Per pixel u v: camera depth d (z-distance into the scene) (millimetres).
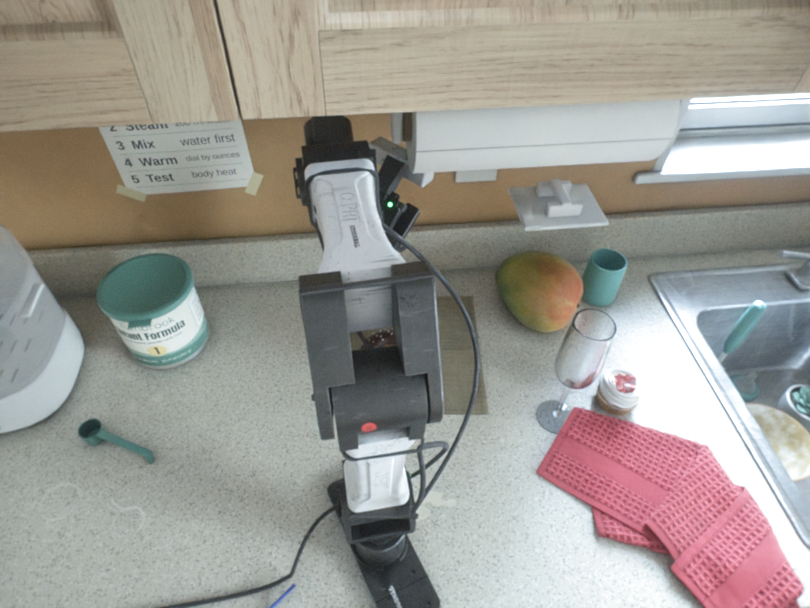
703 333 1028
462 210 964
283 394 853
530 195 795
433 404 388
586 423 811
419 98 463
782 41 459
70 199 865
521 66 452
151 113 448
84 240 926
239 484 754
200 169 844
